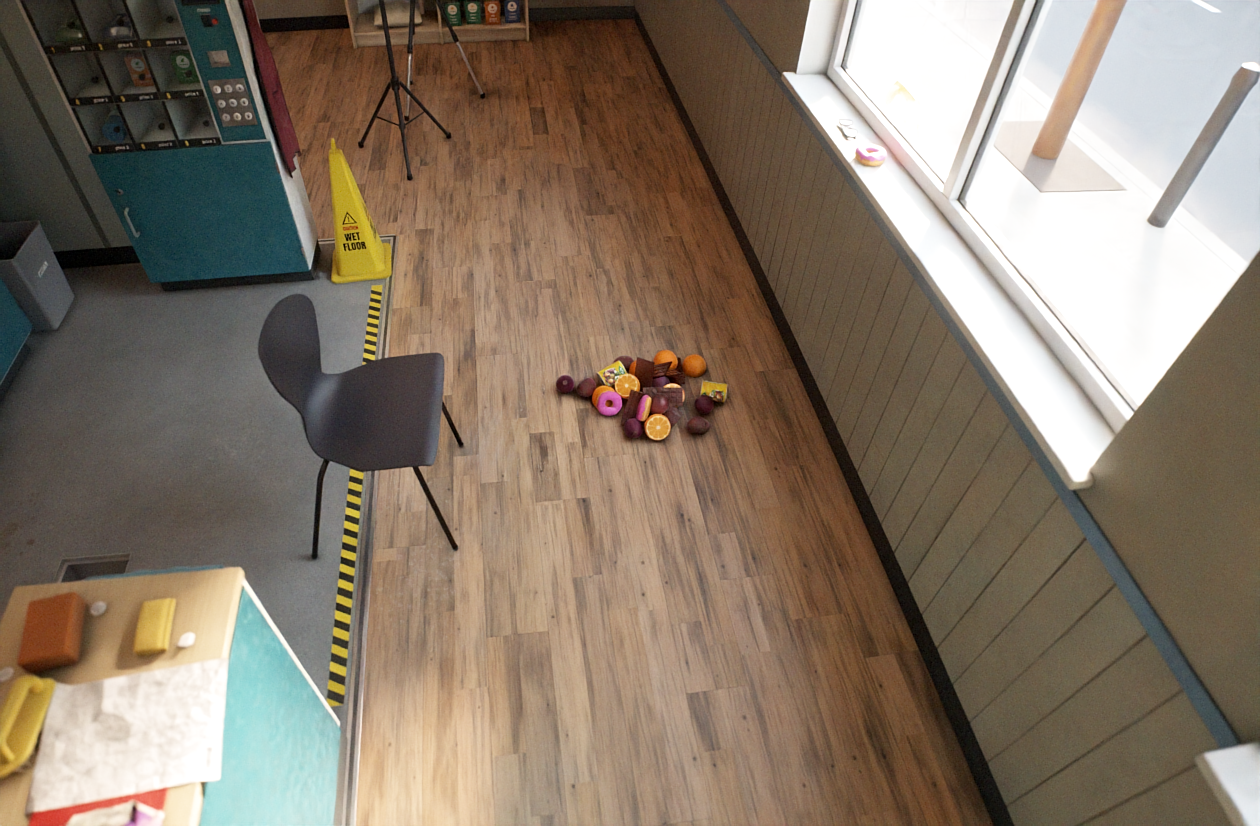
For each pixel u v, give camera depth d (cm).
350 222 331.2
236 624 135.6
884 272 232.5
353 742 205.3
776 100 308.1
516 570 245.2
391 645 225.8
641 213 392.8
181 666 127.1
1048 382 171.2
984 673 195.2
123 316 326.6
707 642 229.7
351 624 230.1
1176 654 132.8
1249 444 116.3
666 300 343.4
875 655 227.7
